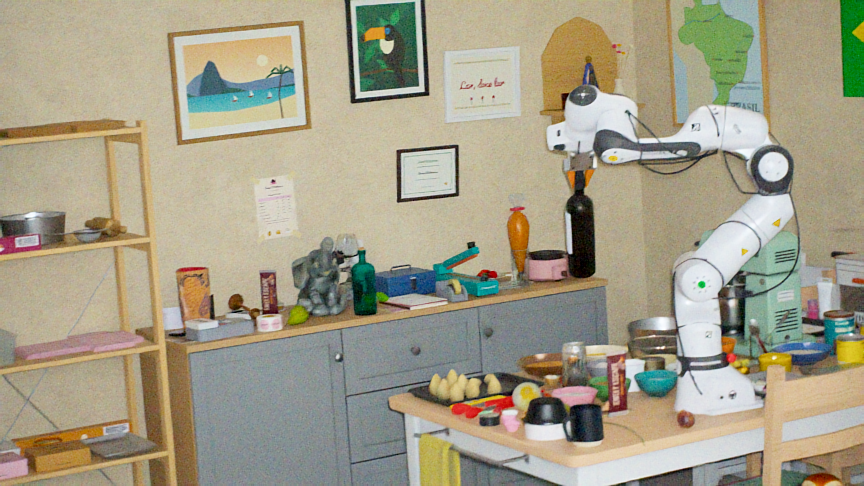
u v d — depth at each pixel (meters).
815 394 4.410
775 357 4.931
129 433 5.864
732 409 4.467
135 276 5.961
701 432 4.315
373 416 5.940
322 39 6.236
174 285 6.033
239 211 6.131
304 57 6.176
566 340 6.305
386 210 6.417
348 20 6.248
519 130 6.672
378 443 5.958
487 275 6.507
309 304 5.952
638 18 6.859
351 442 5.900
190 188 6.034
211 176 6.069
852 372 4.465
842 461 5.273
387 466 5.976
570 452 4.182
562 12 6.726
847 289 5.461
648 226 6.962
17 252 5.404
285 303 6.246
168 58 5.958
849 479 5.788
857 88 5.882
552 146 4.556
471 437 4.631
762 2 6.204
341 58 6.279
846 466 5.282
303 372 5.797
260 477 5.750
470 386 4.787
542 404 4.313
